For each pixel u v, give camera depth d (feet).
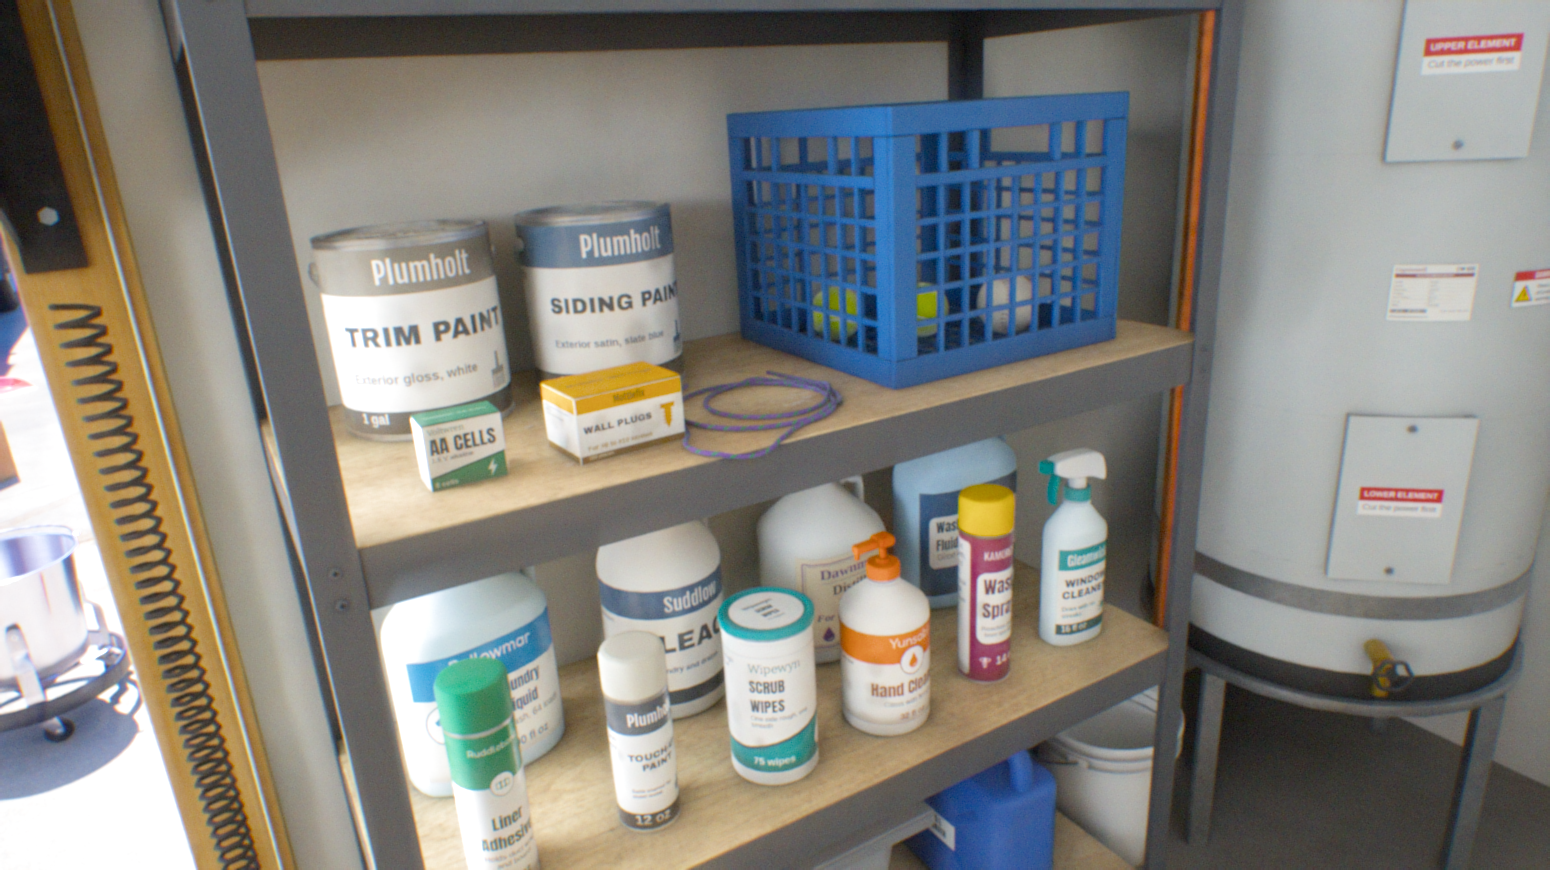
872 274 4.692
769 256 4.177
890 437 3.109
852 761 3.599
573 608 4.320
